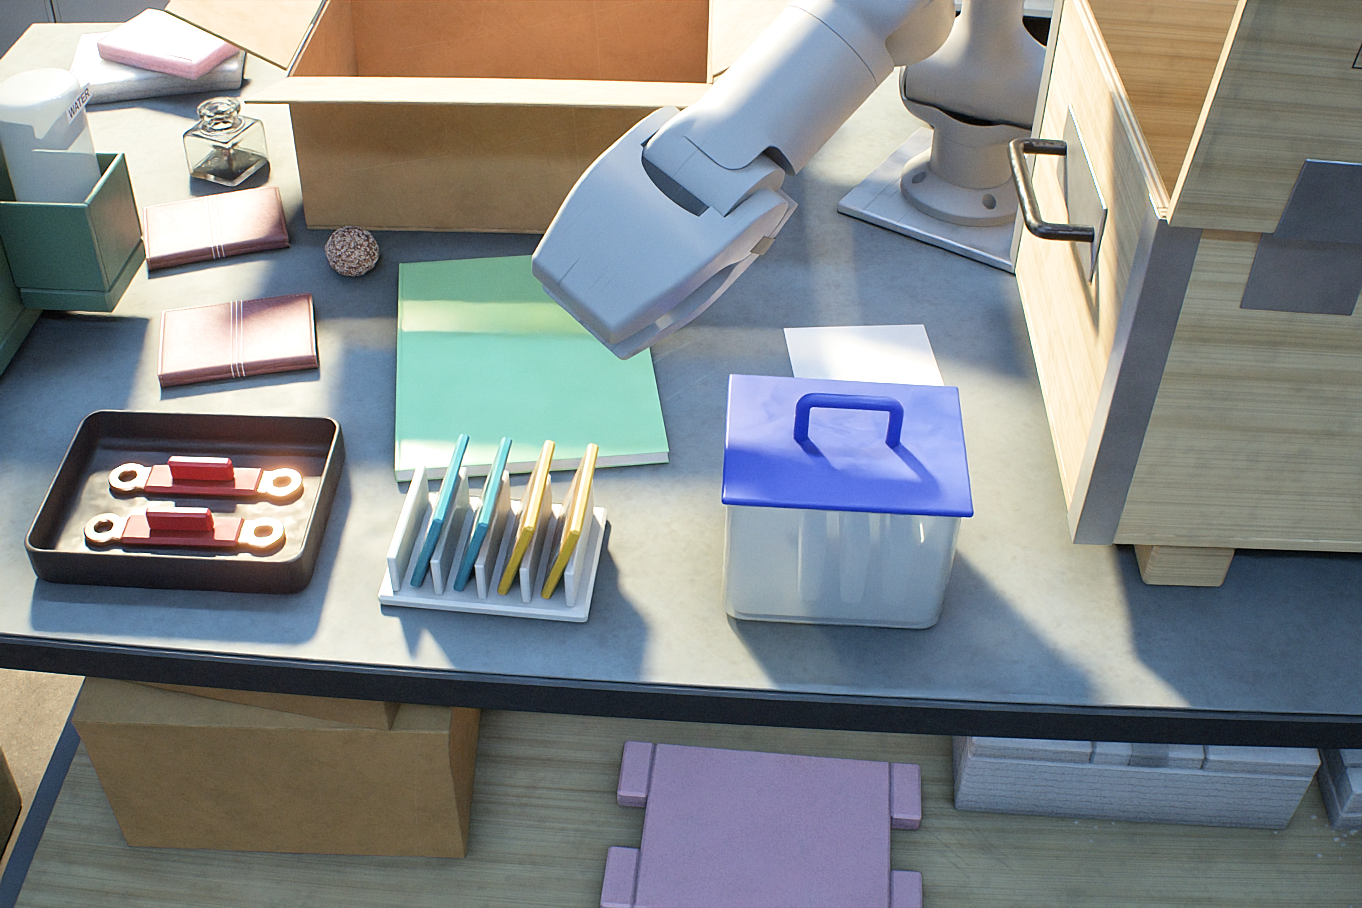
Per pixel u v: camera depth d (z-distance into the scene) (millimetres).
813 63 760
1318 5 576
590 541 883
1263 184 658
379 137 1087
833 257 1125
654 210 757
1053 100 936
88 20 2924
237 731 1279
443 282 1074
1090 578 877
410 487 874
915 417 830
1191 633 845
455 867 1402
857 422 826
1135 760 1383
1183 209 674
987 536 903
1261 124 630
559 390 984
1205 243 705
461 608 845
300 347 1010
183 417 931
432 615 846
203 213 1136
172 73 1279
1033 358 1037
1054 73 934
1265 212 672
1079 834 1441
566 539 813
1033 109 1082
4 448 945
